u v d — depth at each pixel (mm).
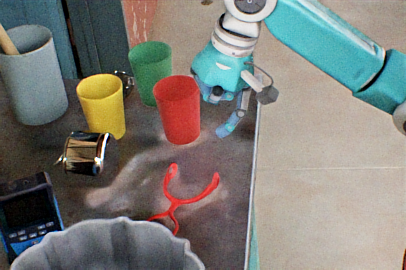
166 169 1373
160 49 1510
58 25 2834
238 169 1354
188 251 1084
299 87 2885
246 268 1188
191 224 1265
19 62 1428
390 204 2388
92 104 1389
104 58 2950
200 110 1492
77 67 3133
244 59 1127
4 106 1565
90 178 1304
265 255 2283
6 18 2852
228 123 1200
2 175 1405
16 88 1464
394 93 1100
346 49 1091
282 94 2863
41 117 1499
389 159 2541
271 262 2260
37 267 1127
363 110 2746
